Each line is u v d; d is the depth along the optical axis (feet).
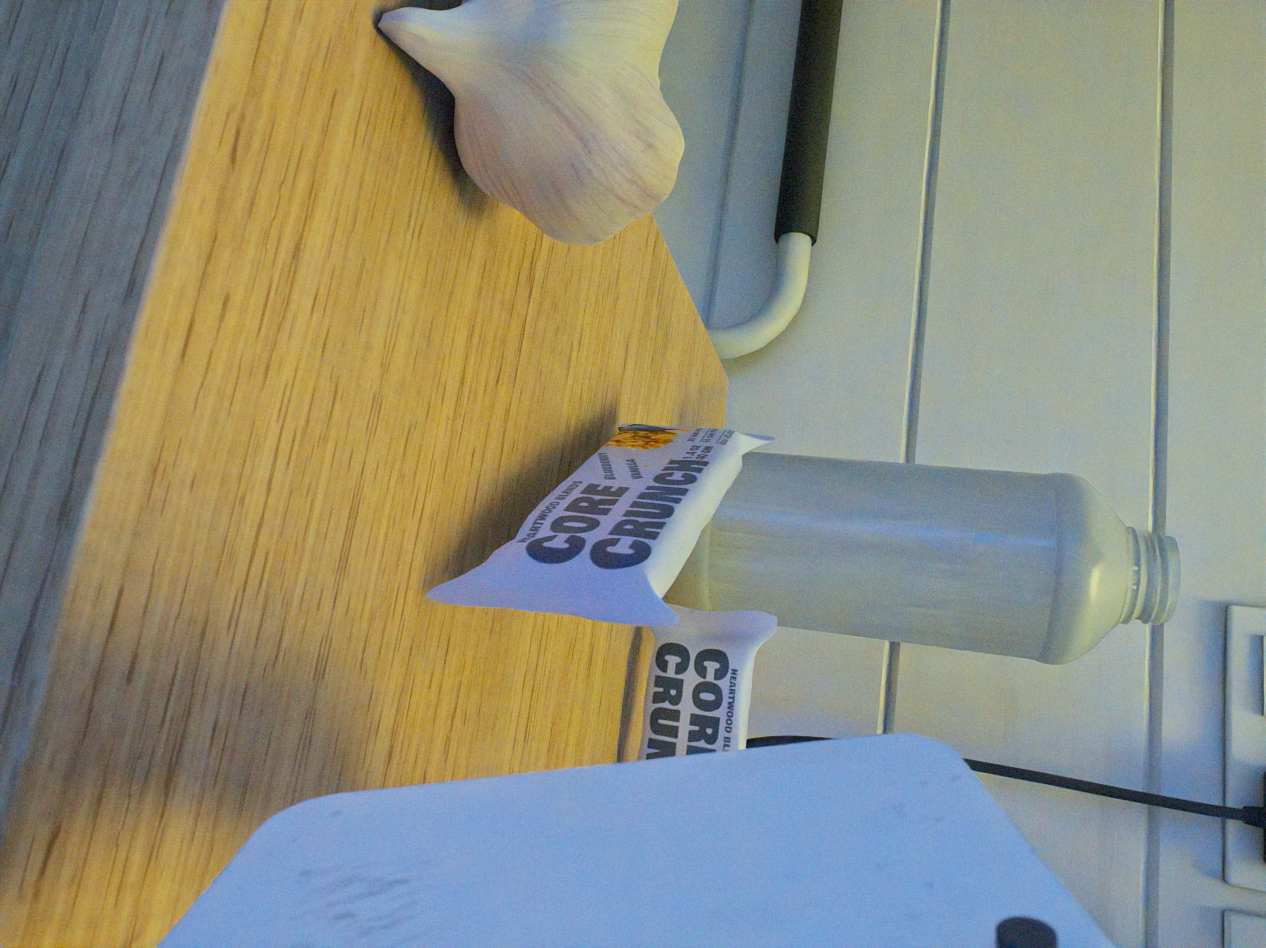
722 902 0.251
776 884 0.256
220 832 0.517
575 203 0.665
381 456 0.647
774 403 1.971
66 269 0.456
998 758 1.687
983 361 1.874
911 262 1.967
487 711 0.858
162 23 0.482
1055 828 1.635
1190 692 1.631
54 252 0.461
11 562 0.419
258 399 0.518
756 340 1.932
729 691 1.269
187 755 0.487
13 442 0.437
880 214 2.013
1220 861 1.557
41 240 0.529
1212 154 1.854
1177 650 1.653
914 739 0.337
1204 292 1.792
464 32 0.604
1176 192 1.854
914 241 1.977
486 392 0.801
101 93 0.481
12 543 0.422
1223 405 1.733
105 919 0.443
